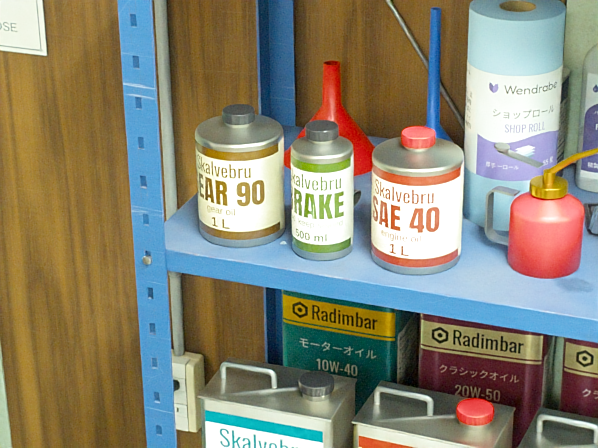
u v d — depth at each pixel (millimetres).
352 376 2240
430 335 2160
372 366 2221
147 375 1987
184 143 2354
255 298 2426
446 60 2147
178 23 2273
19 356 2648
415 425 1949
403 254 1820
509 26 1821
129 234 2461
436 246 1816
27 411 2694
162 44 2267
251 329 2453
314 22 2195
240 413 2004
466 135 1927
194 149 2353
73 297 2554
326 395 2002
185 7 2258
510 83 1850
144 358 1977
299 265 1858
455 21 2119
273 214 1899
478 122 1894
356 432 1965
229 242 1898
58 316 2582
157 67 2316
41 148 2453
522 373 2142
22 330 2622
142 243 1904
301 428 1981
